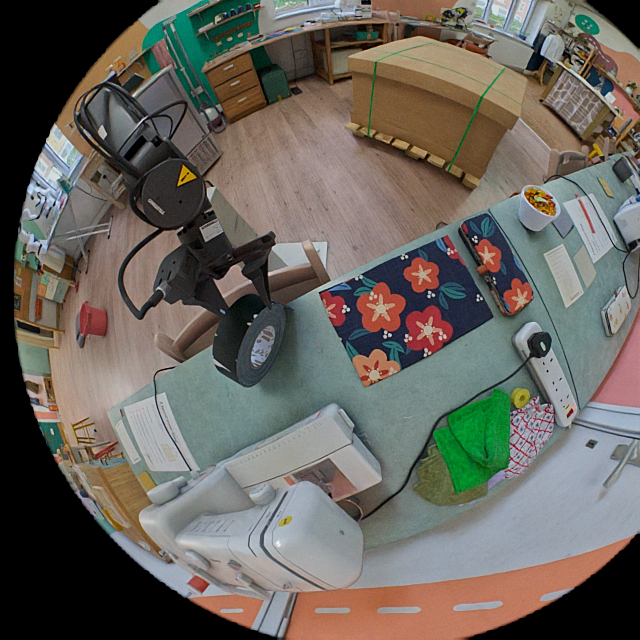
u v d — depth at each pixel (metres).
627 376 0.304
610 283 0.430
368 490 0.317
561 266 0.431
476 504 0.330
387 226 1.251
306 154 1.378
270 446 0.258
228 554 0.058
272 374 0.366
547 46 1.245
